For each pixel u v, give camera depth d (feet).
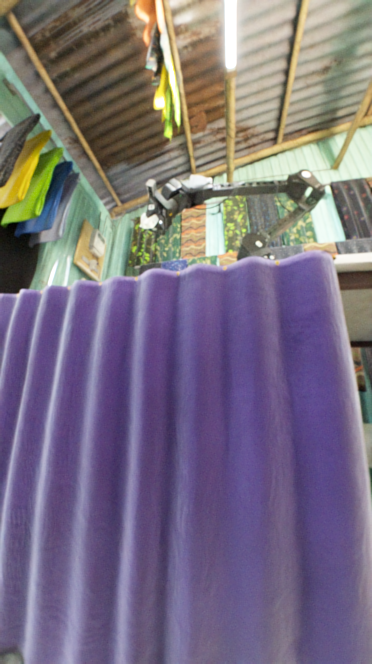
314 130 5.123
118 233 6.264
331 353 0.833
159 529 0.914
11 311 1.619
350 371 0.834
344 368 0.818
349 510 0.687
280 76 3.989
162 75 2.745
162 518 0.931
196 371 0.995
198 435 0.925
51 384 1.314
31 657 0.851
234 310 1.059
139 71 3.645
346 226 4.045
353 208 3.962
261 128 4.996
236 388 0.971
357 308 1.506
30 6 2.656
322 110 4.661
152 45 2.357
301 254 0.998
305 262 0.975
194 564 0.781
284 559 0.731
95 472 1.019
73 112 4.090
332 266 0.972
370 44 3.548
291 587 0.714
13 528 1.078
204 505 0.847
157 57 2.397
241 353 0.986
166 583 0.854
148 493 0.928
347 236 3.991
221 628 0.720
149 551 0.870
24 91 3.257
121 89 3.858
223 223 5.249
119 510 1.008
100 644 0.826
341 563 0.657
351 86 4.222
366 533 0.678
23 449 1.188
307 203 2.056
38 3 2.640
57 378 1.233
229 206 4.842
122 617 0.818
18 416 1.352
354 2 3.041
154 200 1.935
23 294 1.534
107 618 0.867
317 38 3.415
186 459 0.923
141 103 4.172
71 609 0.901
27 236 3.579
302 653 0.657
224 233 5.149
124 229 6.216
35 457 1.192
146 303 1.159
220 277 1.147
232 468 0.887
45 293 1.442
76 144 4.591
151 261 5.012
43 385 1.307
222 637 0.711
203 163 5.664
